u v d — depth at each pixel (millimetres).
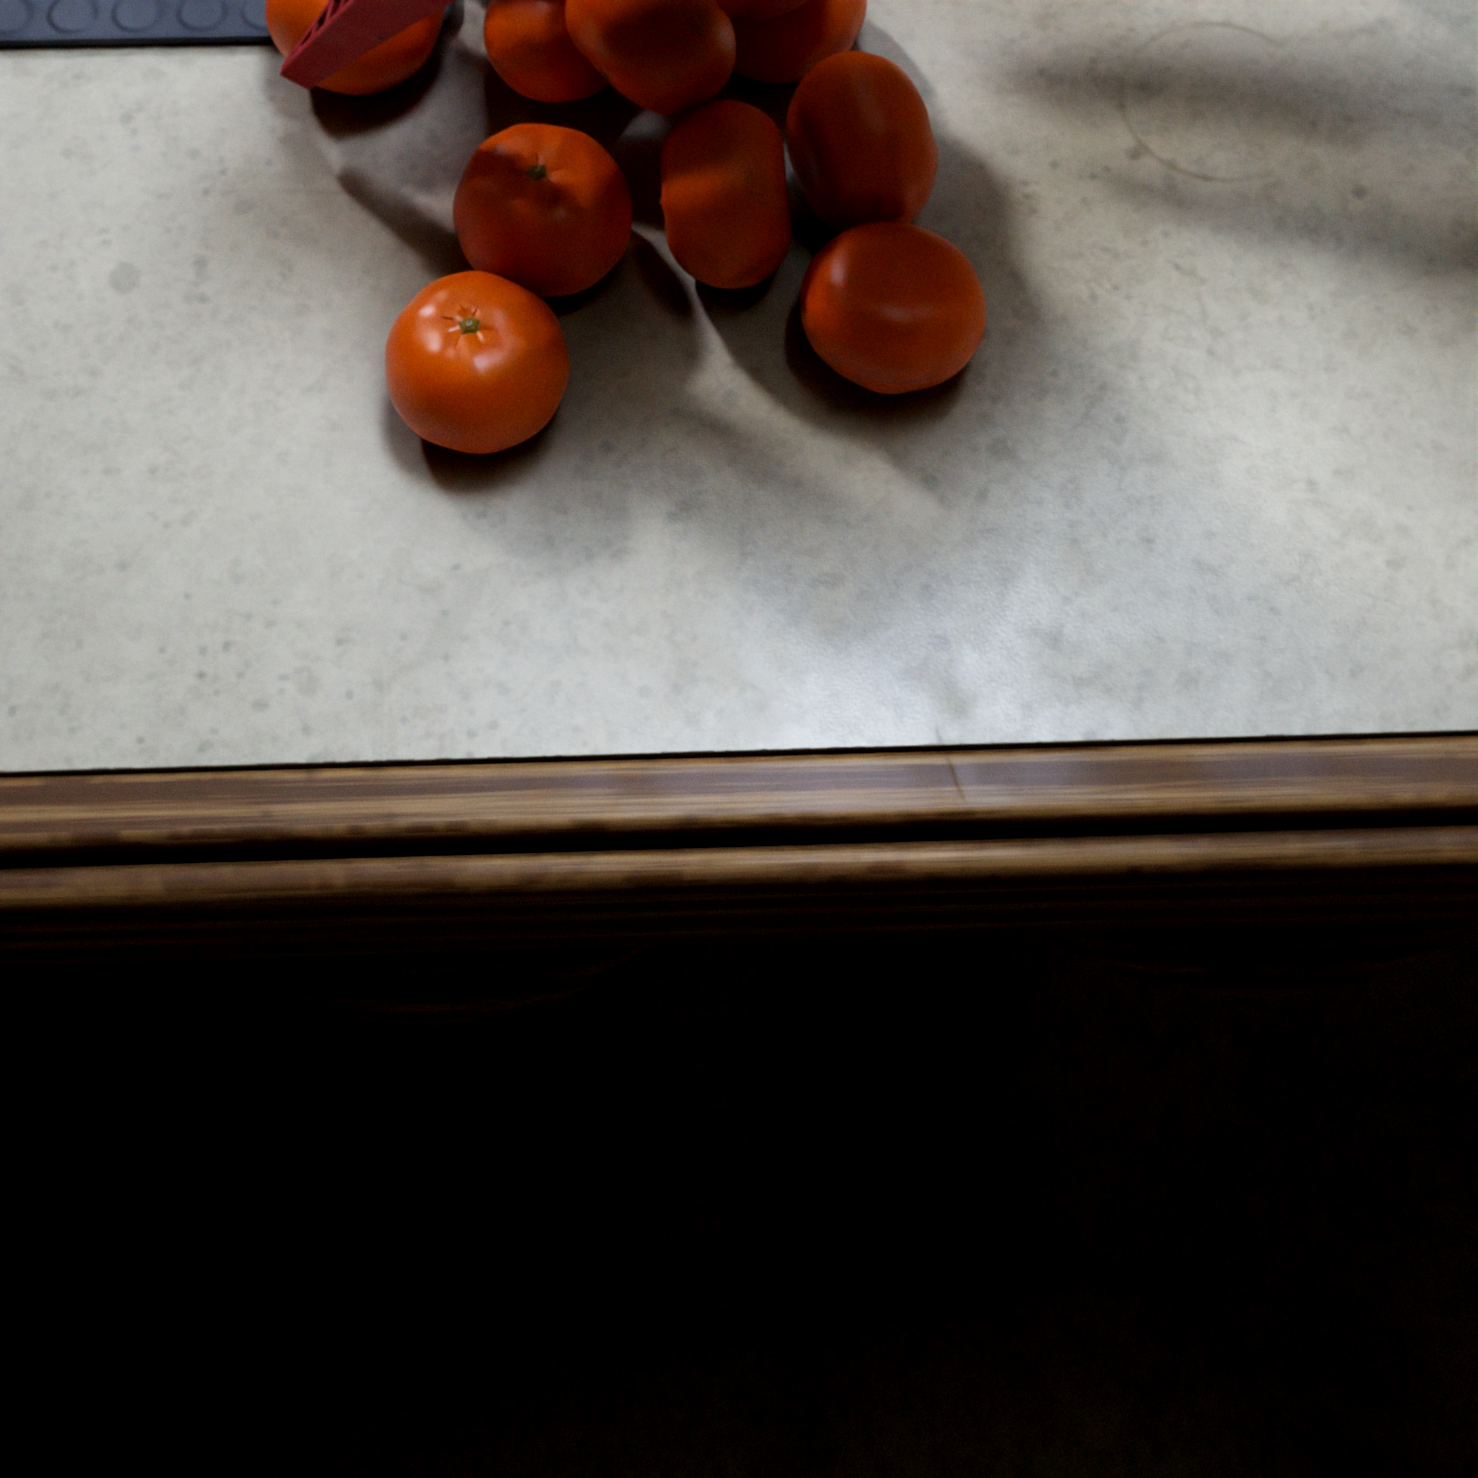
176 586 670
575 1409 1310
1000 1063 1396
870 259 675
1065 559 680
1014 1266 1347
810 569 677
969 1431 1310
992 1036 1403
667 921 670
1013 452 694
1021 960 1422
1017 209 730
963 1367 1324
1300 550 683
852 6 727
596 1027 1400
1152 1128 1382
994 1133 1379
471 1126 1374
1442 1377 1327
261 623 666
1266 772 654
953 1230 1355
